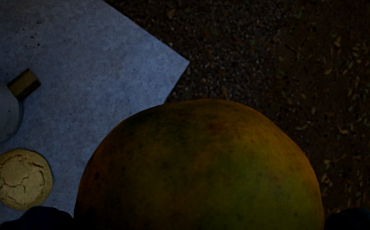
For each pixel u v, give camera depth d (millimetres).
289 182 72
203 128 78
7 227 71
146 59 386
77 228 83
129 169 74
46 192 344
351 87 1431
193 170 69
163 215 66
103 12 371
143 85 385
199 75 1215
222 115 82
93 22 368
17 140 343
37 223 76
